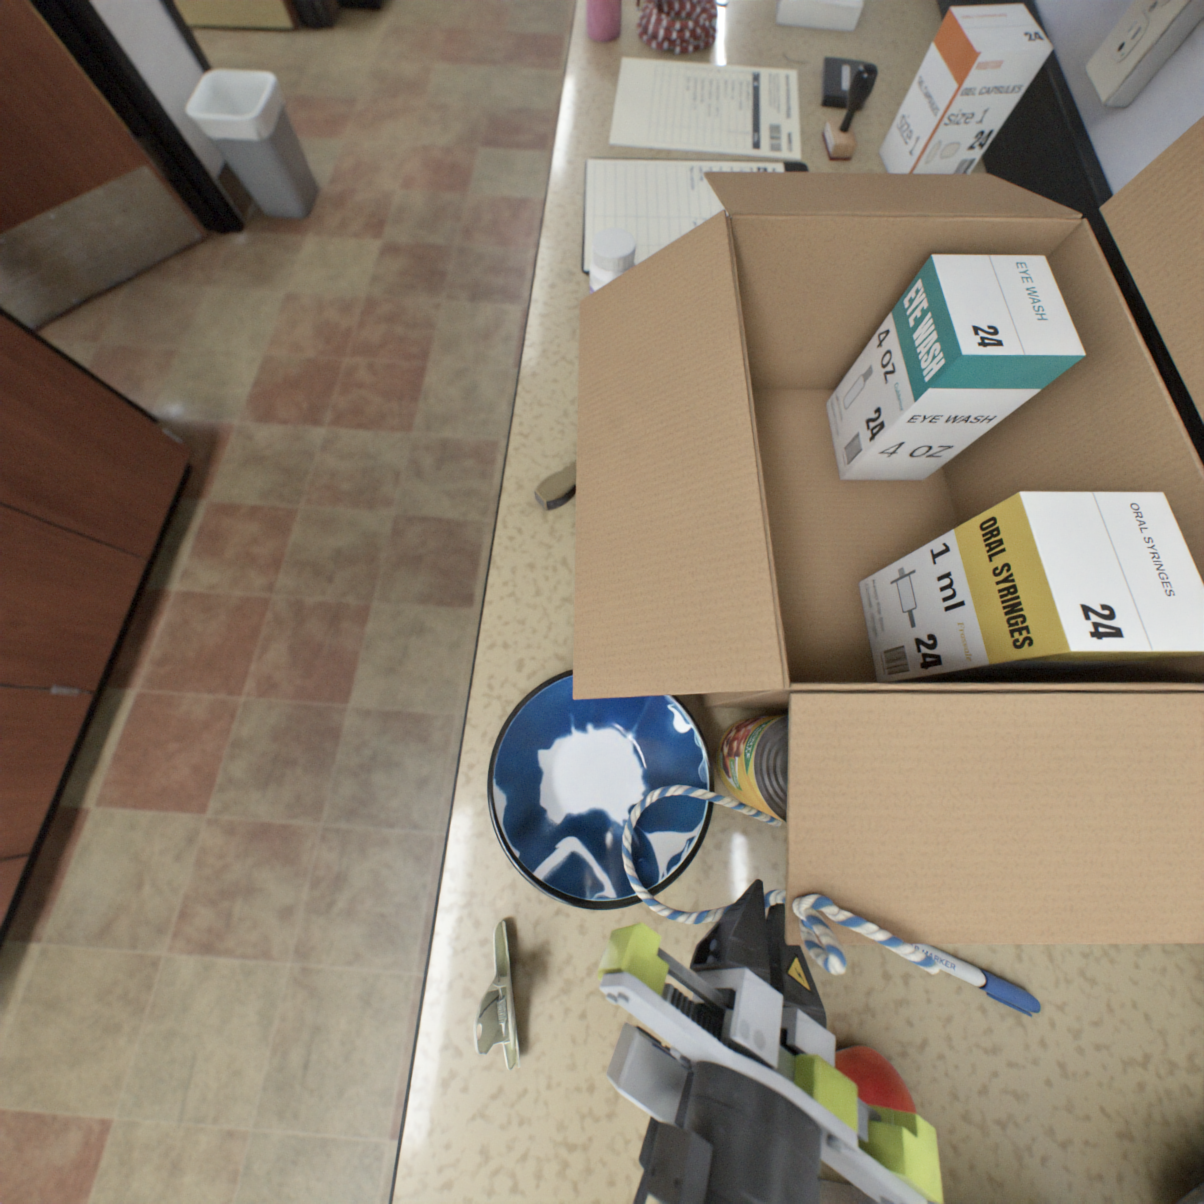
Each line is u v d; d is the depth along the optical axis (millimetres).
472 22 2335
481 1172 321
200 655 1326
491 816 350
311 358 1662
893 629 398
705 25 717
